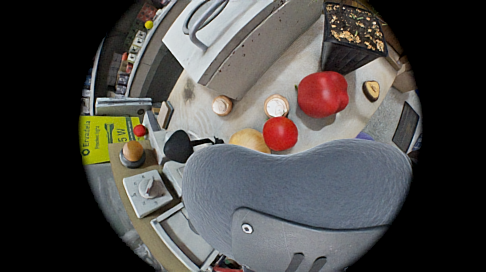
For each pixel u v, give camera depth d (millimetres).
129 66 520
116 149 143
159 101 1334
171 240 102
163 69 1052
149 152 217
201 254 115
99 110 231
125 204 97
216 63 125
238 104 249
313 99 135
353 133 162
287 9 108
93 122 197
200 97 293
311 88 137
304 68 194
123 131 322
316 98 131
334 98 117
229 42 111
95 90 453
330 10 78
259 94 231
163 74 1101
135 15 375
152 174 170
